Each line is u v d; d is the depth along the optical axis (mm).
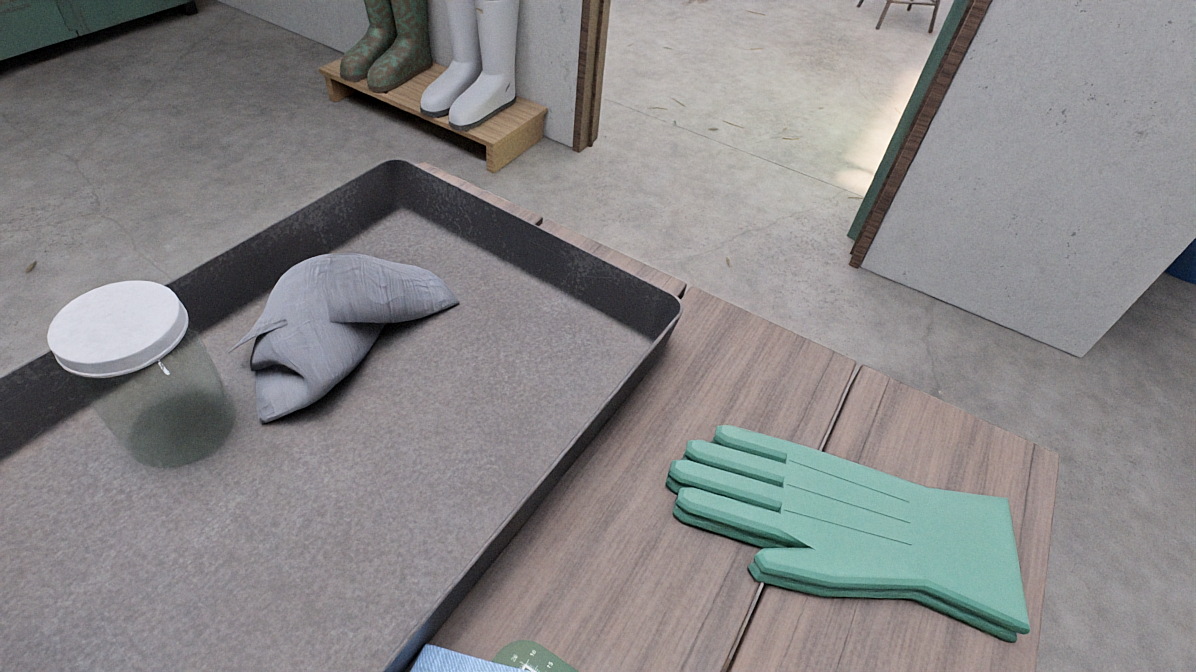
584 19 1951
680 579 447
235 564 425
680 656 413
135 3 2505
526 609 425
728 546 467
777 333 618
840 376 588
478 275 633
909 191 1756
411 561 436
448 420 516
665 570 450
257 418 502
